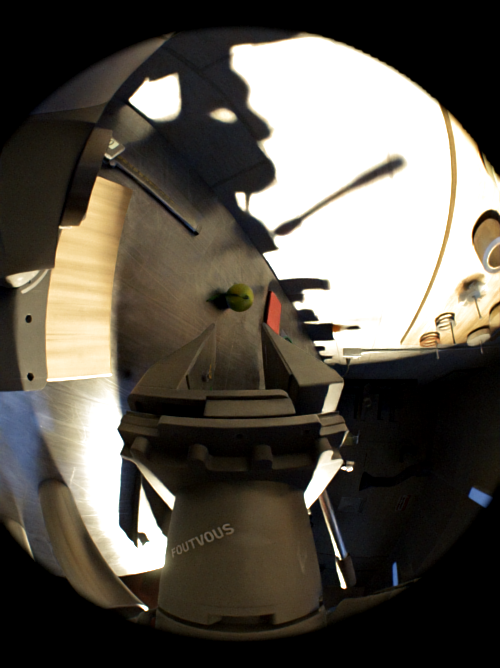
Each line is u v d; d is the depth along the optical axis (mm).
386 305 483
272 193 282
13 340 59
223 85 94
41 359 79
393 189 178
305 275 482
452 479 520
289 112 128
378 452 1867
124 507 127
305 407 68
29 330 71
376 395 2249
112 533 97
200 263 258
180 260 227
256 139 185
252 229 378
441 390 1500
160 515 151
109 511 109
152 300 194
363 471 1862
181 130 173
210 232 275
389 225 249
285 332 541
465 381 907
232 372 318
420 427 1602
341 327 707
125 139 122
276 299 464
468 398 783
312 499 61
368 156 149
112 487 125
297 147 184
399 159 121
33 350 74
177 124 161
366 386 1463
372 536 1118
